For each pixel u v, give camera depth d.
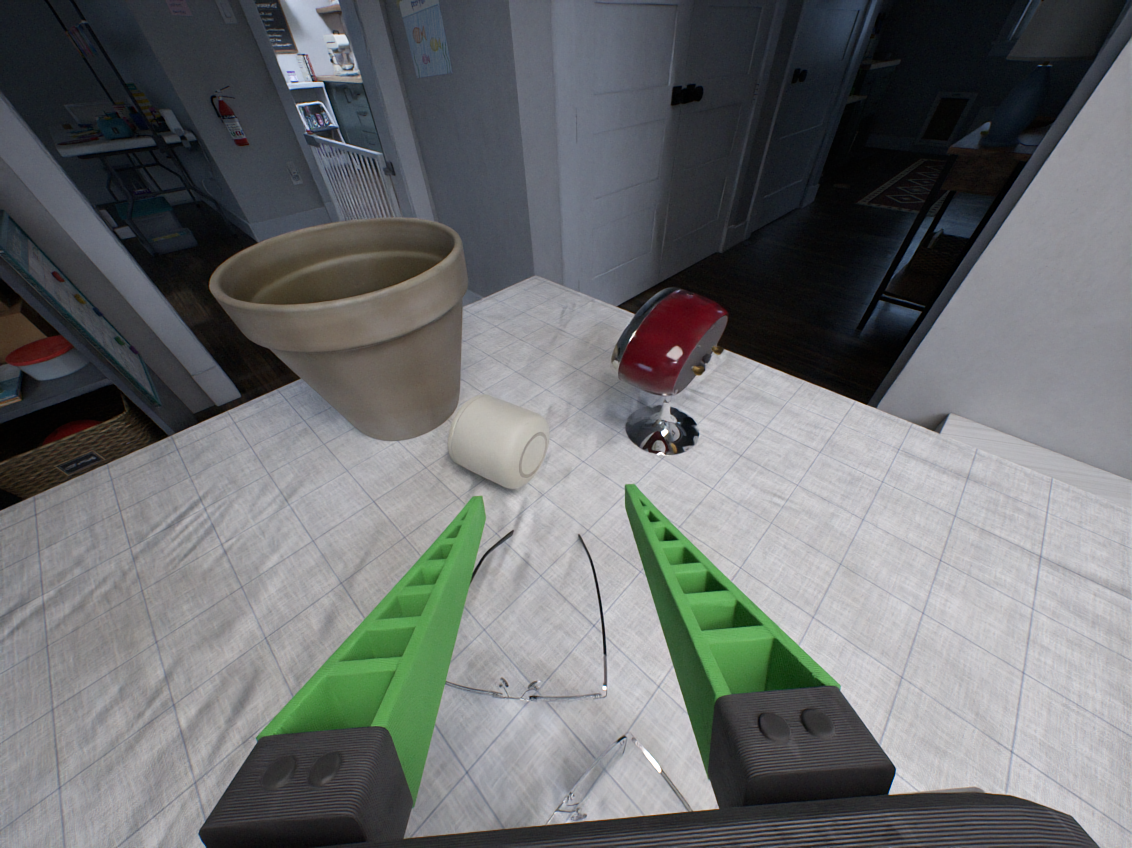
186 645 0.348
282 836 0.056
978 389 0.675
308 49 4.957
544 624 0.352
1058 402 0.614
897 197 3.741
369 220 0.501
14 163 1.163
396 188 2.008
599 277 2.119
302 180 3.387
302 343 0.357
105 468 0.501
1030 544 0.393
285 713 0.069
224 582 0.388
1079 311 0.552
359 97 4.627
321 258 0.502
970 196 3.711
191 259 3.134
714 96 2.065
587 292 2.109
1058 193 0.513
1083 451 0.623
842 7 2.509
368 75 1.678
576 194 1.713
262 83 2.955
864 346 2.008
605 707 0.307
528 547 0.406
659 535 0.123
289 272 0.479
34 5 3.609
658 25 1.624
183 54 2.643
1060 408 0.616
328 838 0.056
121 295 1.453
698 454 0.489
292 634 0.352
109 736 0.303
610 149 1.761
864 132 4.603
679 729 0.296
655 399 0.566
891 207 3.538
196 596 0.379
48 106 3.900
